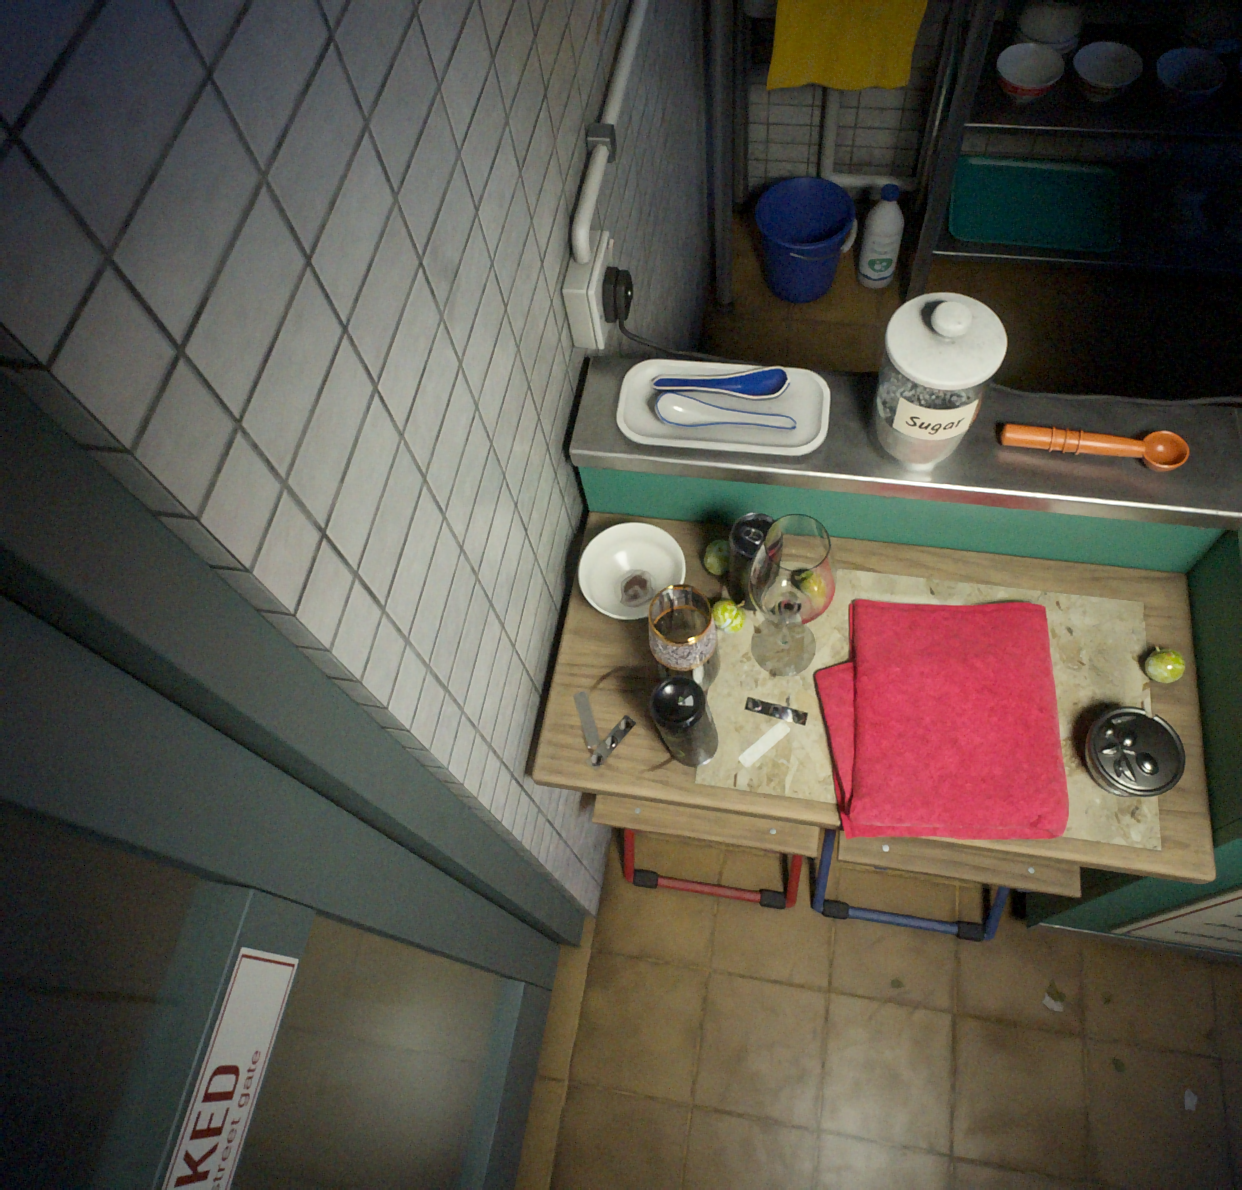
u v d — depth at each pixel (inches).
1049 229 75.65
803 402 38.33
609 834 64.78
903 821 34.78
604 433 38.64
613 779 37.77
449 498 27.40
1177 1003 58.28
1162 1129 55.44
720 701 38.75
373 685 23.63
